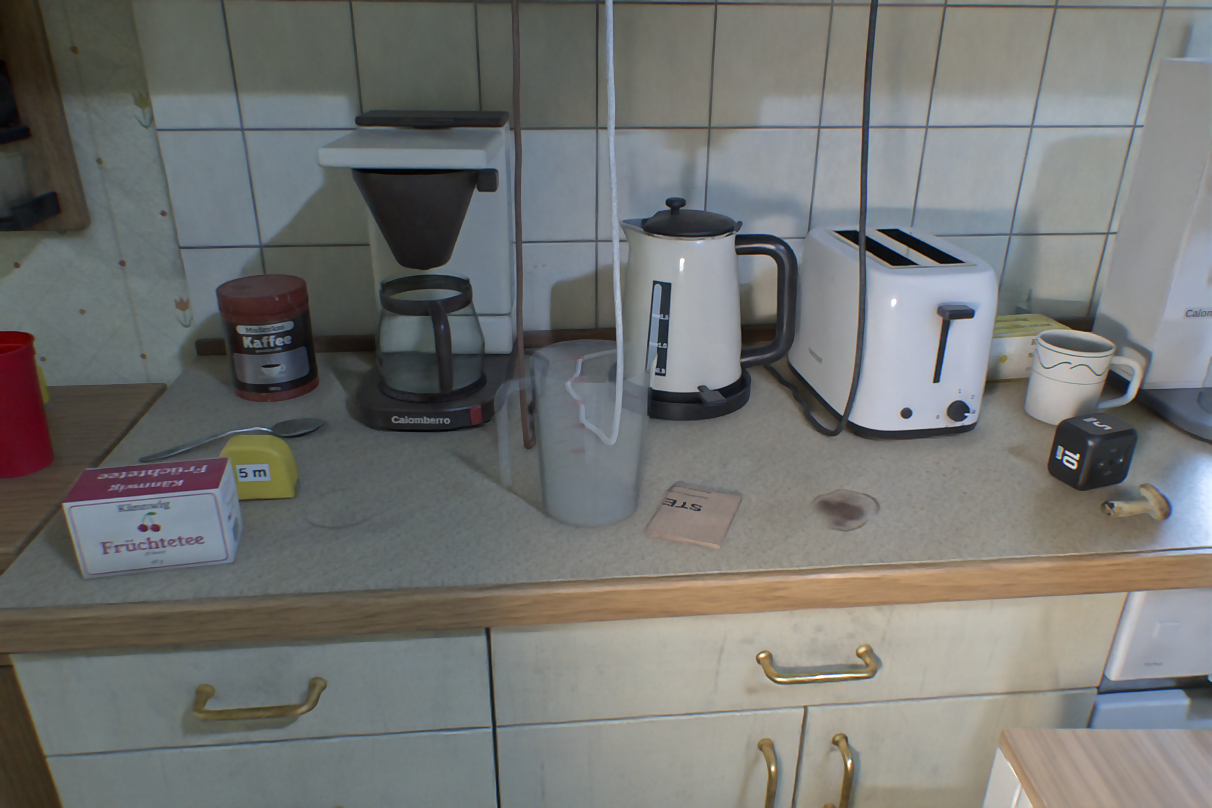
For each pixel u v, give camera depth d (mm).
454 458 958
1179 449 992
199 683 774
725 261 1011
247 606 724
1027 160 1240
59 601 725
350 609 734
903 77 1176
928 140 1215
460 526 834
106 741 790
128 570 757
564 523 840
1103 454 885
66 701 768
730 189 1216
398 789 848
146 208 1159
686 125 1175
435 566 774
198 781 820
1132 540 822
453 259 1094
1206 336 1066
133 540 747
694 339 1023
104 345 1229
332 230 1187
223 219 1167
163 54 1079
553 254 1230
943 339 952
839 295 1012
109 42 1075
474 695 810
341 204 1174
